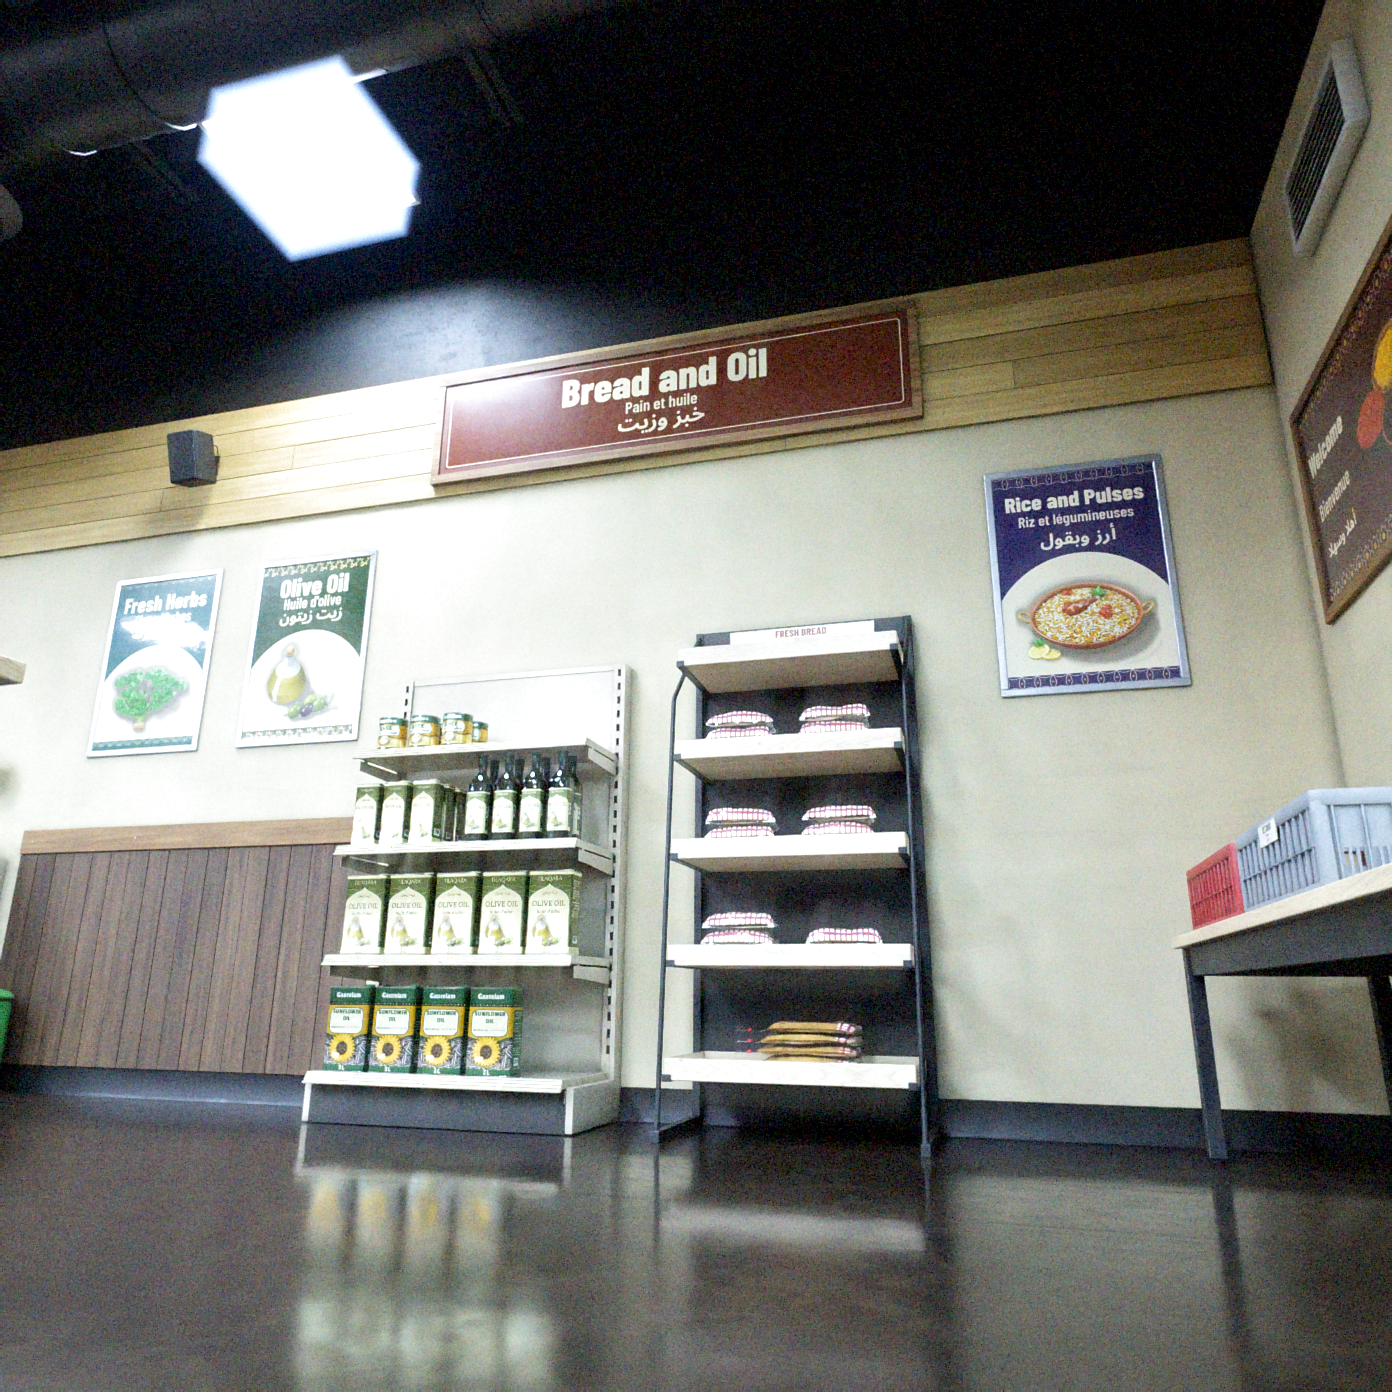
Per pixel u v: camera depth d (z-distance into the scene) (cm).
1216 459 332.5
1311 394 297.7
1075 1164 250.8
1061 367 354.9
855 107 412.8
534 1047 335.7
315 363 457.5
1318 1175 238.8
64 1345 116.5
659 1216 187.2
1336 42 253.0
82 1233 169.6
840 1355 116.0
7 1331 121.0
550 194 446.0
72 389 498.4
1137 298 354.0
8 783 439.7
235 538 442.1
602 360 408.5
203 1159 244.3
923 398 366.6
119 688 436.1
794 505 370.9
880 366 372.7
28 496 483.8
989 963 309.6
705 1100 320.6
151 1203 193.8
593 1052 329.8
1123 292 356.0
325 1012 366.4
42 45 324.3
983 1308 134.0
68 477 479.8
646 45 428.3
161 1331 121.6
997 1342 120.9
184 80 323.3
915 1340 121.3
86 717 437.7
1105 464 341.3
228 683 421.2
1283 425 328.0
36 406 502.4
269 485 443.1
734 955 291.2
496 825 326.0
